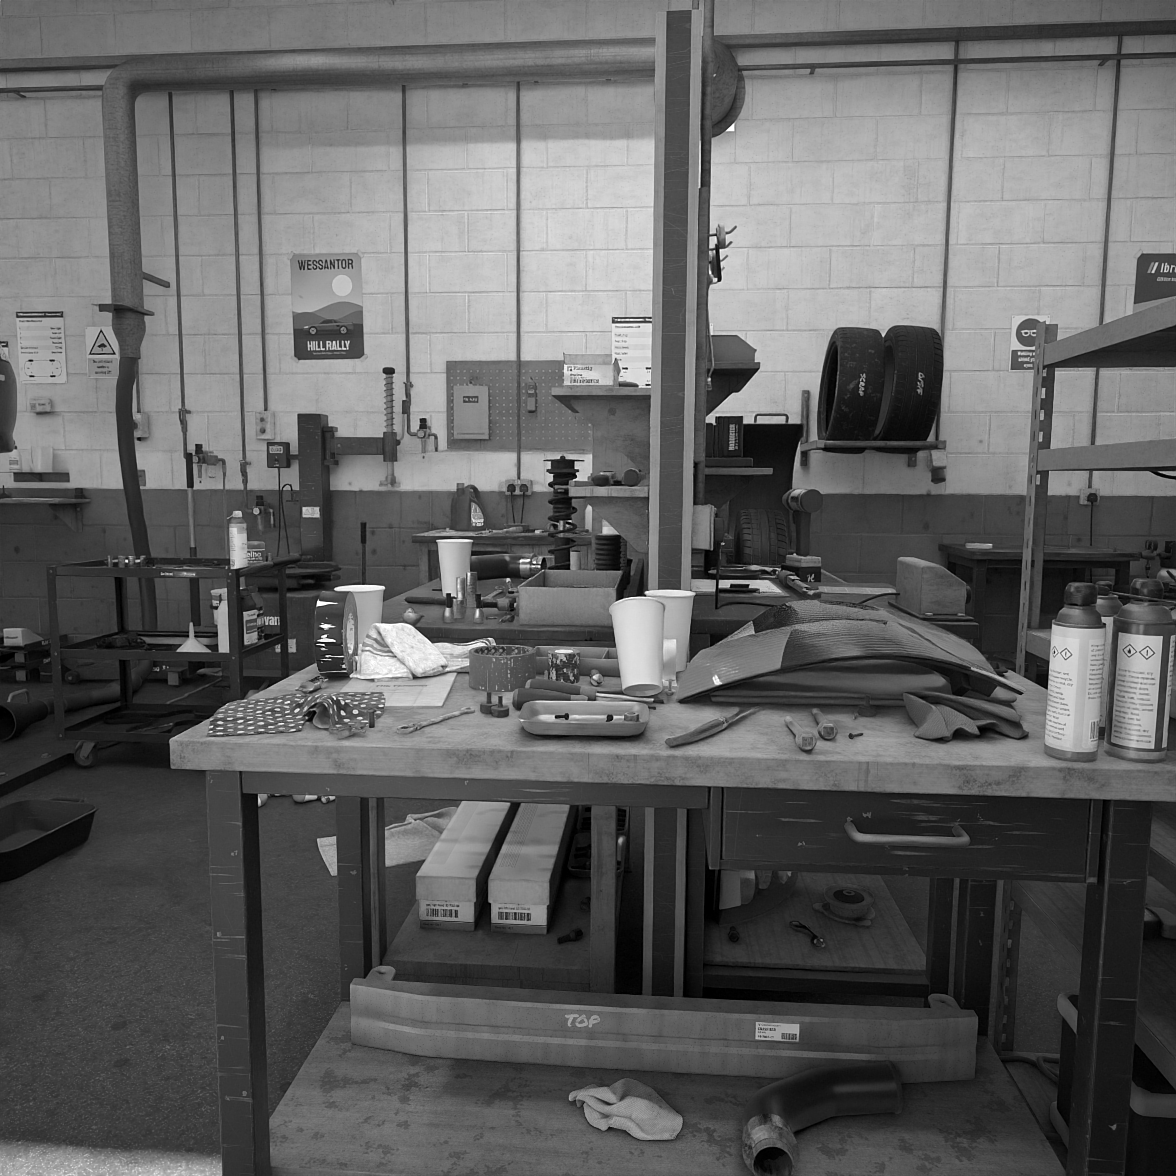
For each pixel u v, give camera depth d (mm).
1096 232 4920
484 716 1289
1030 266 4968
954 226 4977
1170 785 1070
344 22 5123
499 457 5321
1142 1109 1276
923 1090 1487
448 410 5294
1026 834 1118
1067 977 2206
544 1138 1373
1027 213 4939
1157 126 4839
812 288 5076
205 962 2250
